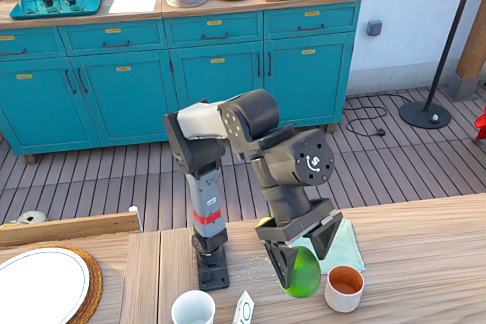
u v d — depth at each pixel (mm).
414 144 2562
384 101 2926
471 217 1135
